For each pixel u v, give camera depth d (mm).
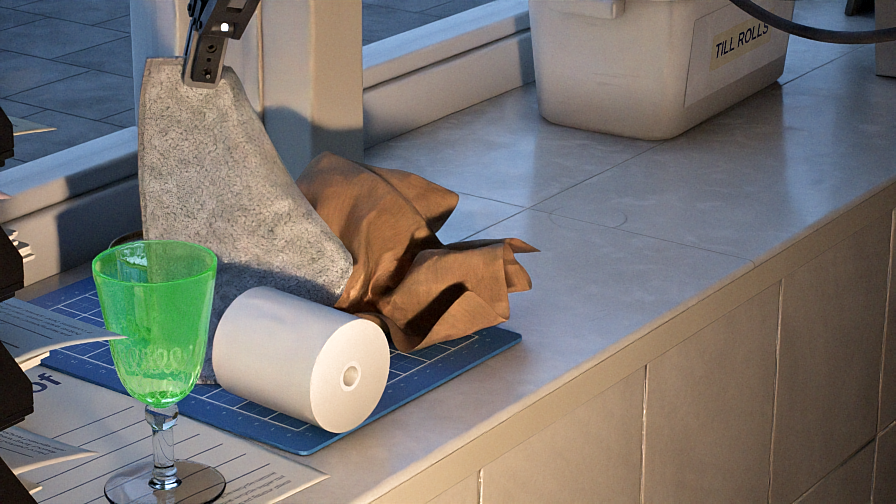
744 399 1637
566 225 1614
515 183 1705
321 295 1350
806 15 2206
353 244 1392
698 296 1485
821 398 1757
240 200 1347
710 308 1500
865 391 1831
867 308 1798
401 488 1225
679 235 1594
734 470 1648
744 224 1617
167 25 1588
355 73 1590
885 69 1989
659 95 1787
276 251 1356
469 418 1295
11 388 980
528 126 1847
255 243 1355
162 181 1357
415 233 1424
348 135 1599
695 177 1720
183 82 1348
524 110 1891
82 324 1063
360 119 1607
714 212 1642
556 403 1350
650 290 1491
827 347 1746
